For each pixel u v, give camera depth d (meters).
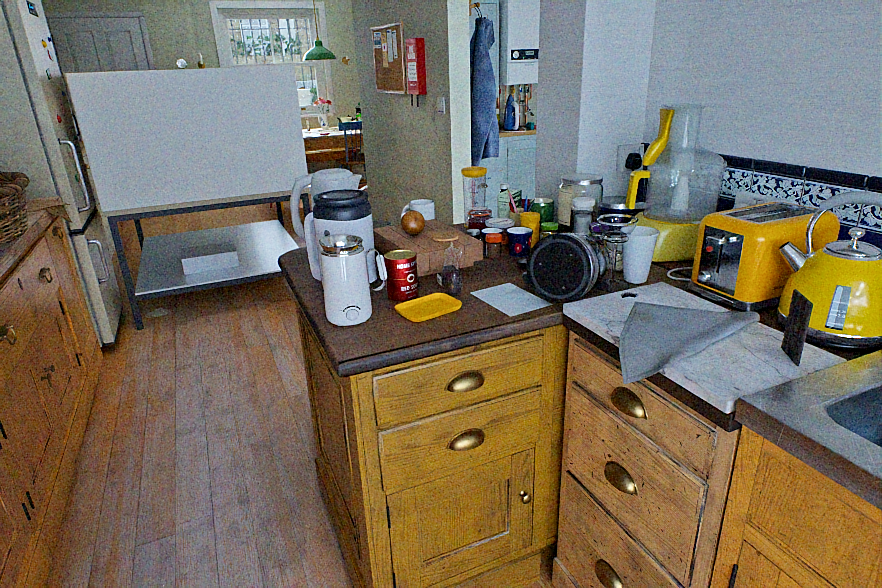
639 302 1.278
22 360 1.900
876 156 1.287
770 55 1.472
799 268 1.148
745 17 1.516
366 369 1.153
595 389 1.255
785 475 0.870
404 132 3.714
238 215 5.980
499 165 4.626
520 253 1.694
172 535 1.858
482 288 1.475
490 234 1.687
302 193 3.486
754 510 0.934
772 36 1.458
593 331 1.204
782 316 1.168
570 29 1.771
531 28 4.442
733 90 1.589
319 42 6.007
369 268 1.478
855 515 0.779
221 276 3.518
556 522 1.614
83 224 2.917
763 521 0.924
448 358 1.251
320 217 1.409
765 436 0.858
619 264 1.538
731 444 0.947
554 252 1.301
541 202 2.009
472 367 1.281
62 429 2.174
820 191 1.409
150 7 6.096
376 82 4.012
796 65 1.415
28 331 1.944
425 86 3.248
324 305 1.406
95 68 6.085
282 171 3.388
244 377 2.803
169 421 2.470
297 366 2.888
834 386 0.915
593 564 1.400
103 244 3.359
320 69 7.065
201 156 3.181
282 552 1.777
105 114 2.930
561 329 1.369
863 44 1.270
